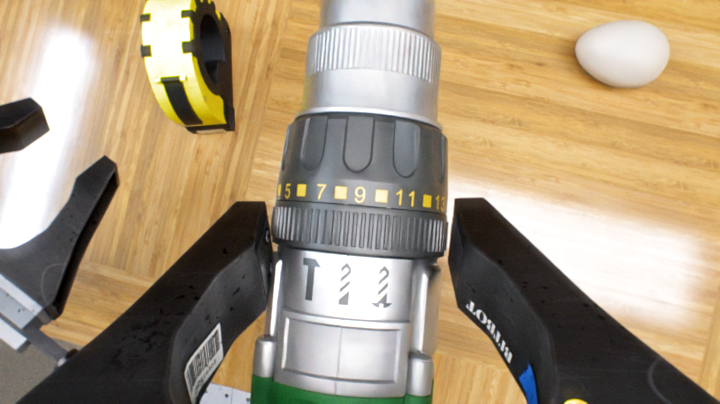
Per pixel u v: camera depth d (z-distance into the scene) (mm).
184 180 376
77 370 101
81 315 379
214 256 128
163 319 111
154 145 379
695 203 340
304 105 158
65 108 387
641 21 317
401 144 141
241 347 367
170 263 374
